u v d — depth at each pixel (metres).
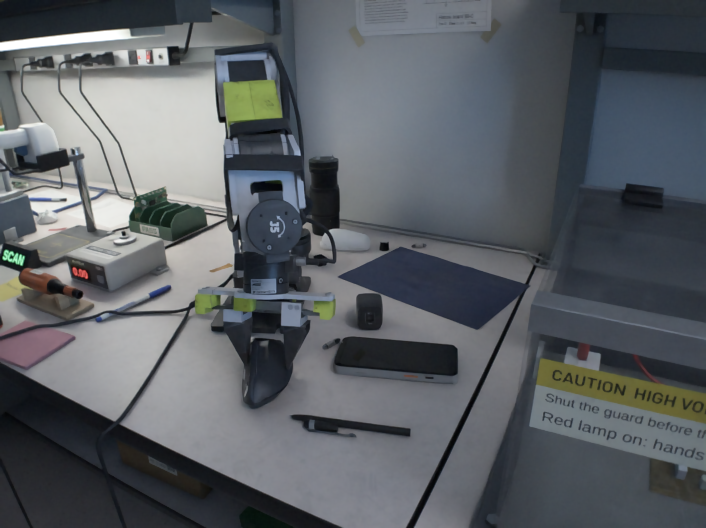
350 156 1.164
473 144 1.024
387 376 0.659
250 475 0.515
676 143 0.851
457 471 0.516
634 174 0.903
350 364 0.665
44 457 1.715
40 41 1.050
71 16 0.930
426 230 1.144
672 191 0.882
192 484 1.320
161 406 0.614
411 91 1.042
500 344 0.732
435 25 0.968
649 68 0.775
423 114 1.048
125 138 1.489
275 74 0.666
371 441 0.559
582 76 0.833
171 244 1.085
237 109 0.617
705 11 0.498
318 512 0.473
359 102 1.104
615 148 0.902
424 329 0.771
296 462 0.532
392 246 1.071
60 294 0.873
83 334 0.767
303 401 0.623
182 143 1.389
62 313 0.811
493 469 0.517
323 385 0.651
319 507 0.478
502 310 0.819
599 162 0.924
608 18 0.809
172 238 1.112
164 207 1.163
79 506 1.528
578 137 0.873
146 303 0.857
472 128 1.012
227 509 1.299
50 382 0.656
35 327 0.767
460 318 0.796
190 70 1.284
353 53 1.068
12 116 1.676
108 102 1.468
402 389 0.641
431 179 1.094
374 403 0.618
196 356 0.713
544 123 0.945
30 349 0.717
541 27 0.885
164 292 0.894
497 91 0.963
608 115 0.887
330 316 0.604
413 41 1.001
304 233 1.005
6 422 1.875
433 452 0.542
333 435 0.568
